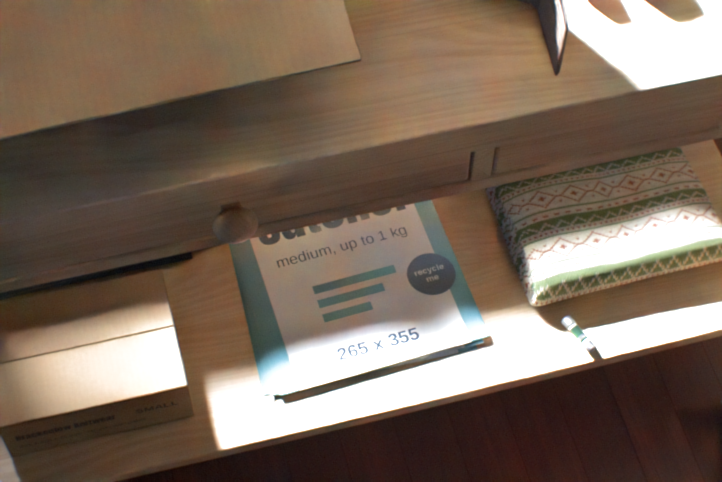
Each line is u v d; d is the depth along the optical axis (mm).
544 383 1900
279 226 1135
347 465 1829
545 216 1712
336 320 1683
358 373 1647
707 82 1040
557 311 1708
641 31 1058
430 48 1044
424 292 1707
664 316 1707
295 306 1693
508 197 1742
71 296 1616
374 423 1863
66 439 1588
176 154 986
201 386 1643
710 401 1888
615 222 1713
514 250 1729
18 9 929
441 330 1679
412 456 1837
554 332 1692
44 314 1602
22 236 970
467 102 1016
